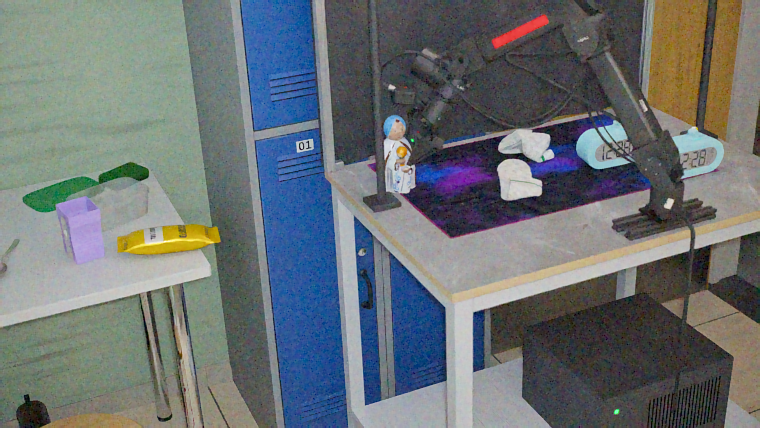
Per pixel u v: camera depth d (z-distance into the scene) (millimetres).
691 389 2175
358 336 2329
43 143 2432
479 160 2178
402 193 2040
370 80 2152
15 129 2390
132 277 1996
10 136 2392
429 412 2385
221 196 2508
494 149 2230
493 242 1834
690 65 2857
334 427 2578
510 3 2207
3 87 2341
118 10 2382
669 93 2865
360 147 2200
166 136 2557
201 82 2433
